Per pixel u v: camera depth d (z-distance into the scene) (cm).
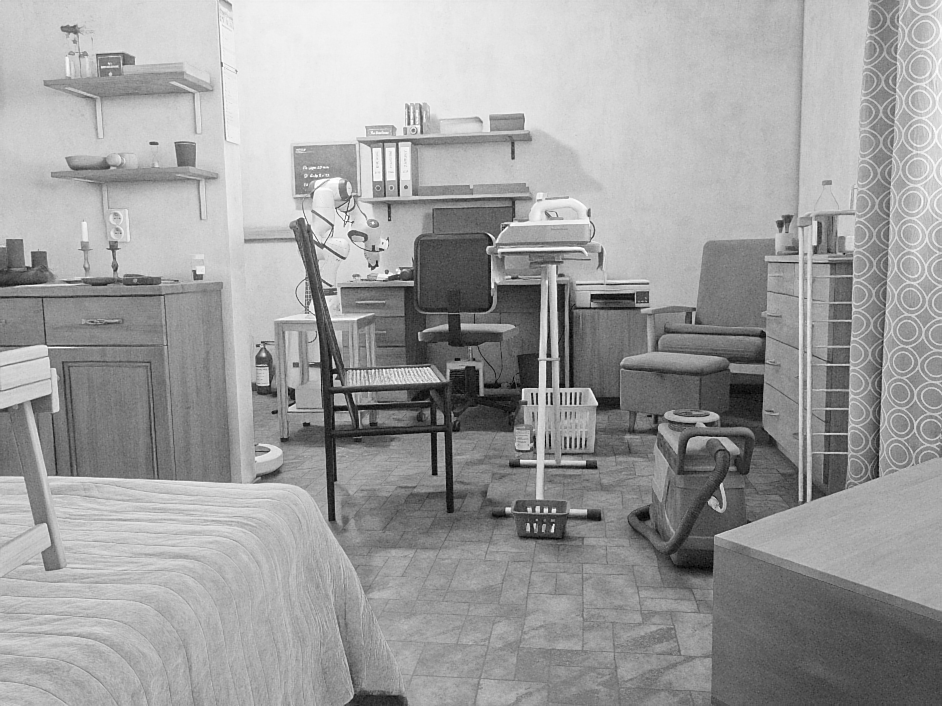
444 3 476.7
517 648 171.5
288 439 374.5
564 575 210.4
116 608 77.4
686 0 457.0
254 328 518.6
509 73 476.1
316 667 110.4
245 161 506.1
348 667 115.2
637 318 436.4
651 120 467.5
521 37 472.6
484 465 323.9
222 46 262.0
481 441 366.6
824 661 114.3
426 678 160.0
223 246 268.5
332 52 489.9
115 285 237.8
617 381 442.0
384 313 439.8
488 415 427.0
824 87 410.9
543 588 202.4
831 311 260.2
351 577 120.8
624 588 201.5
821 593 113.8
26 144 274.4
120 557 91.1
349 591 119.8
